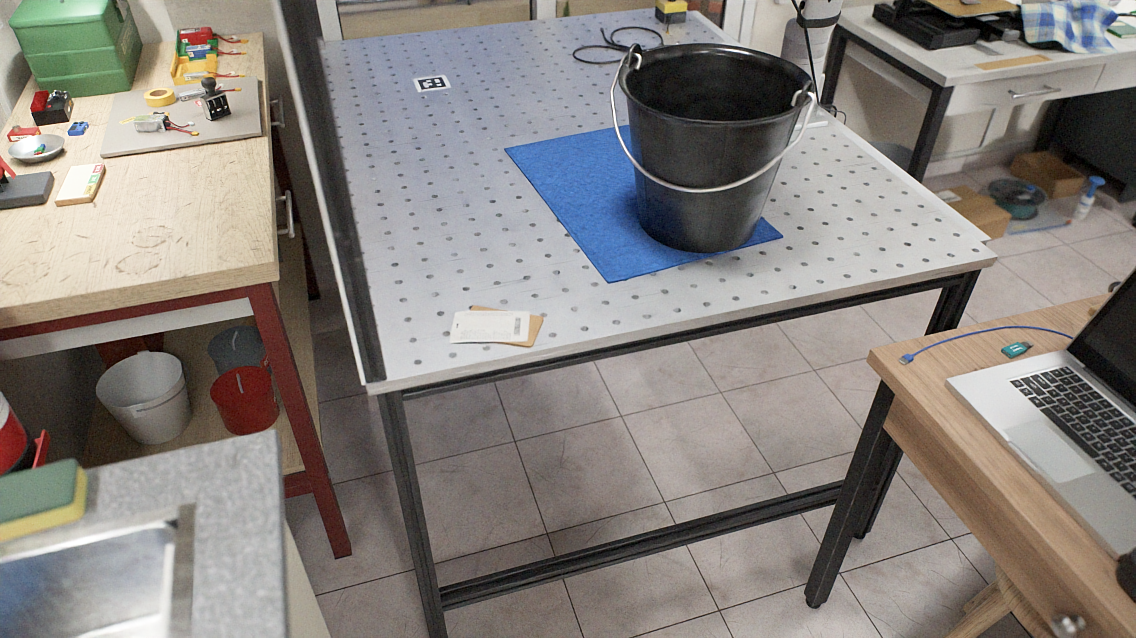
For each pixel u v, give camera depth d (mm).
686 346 2399
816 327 2469
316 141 854
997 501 1075
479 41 2099
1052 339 1305
